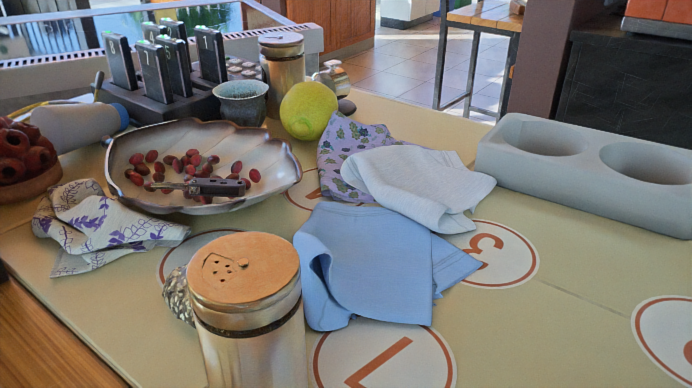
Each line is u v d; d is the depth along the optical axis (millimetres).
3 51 1268
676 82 1362
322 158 594
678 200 458
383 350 363
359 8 4173
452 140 660
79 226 459
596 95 1502
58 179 571
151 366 353
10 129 530
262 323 262
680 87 1361
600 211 503
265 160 564
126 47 671
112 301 409
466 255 451
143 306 404
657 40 1365
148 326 385
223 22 1521
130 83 694
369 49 4485
